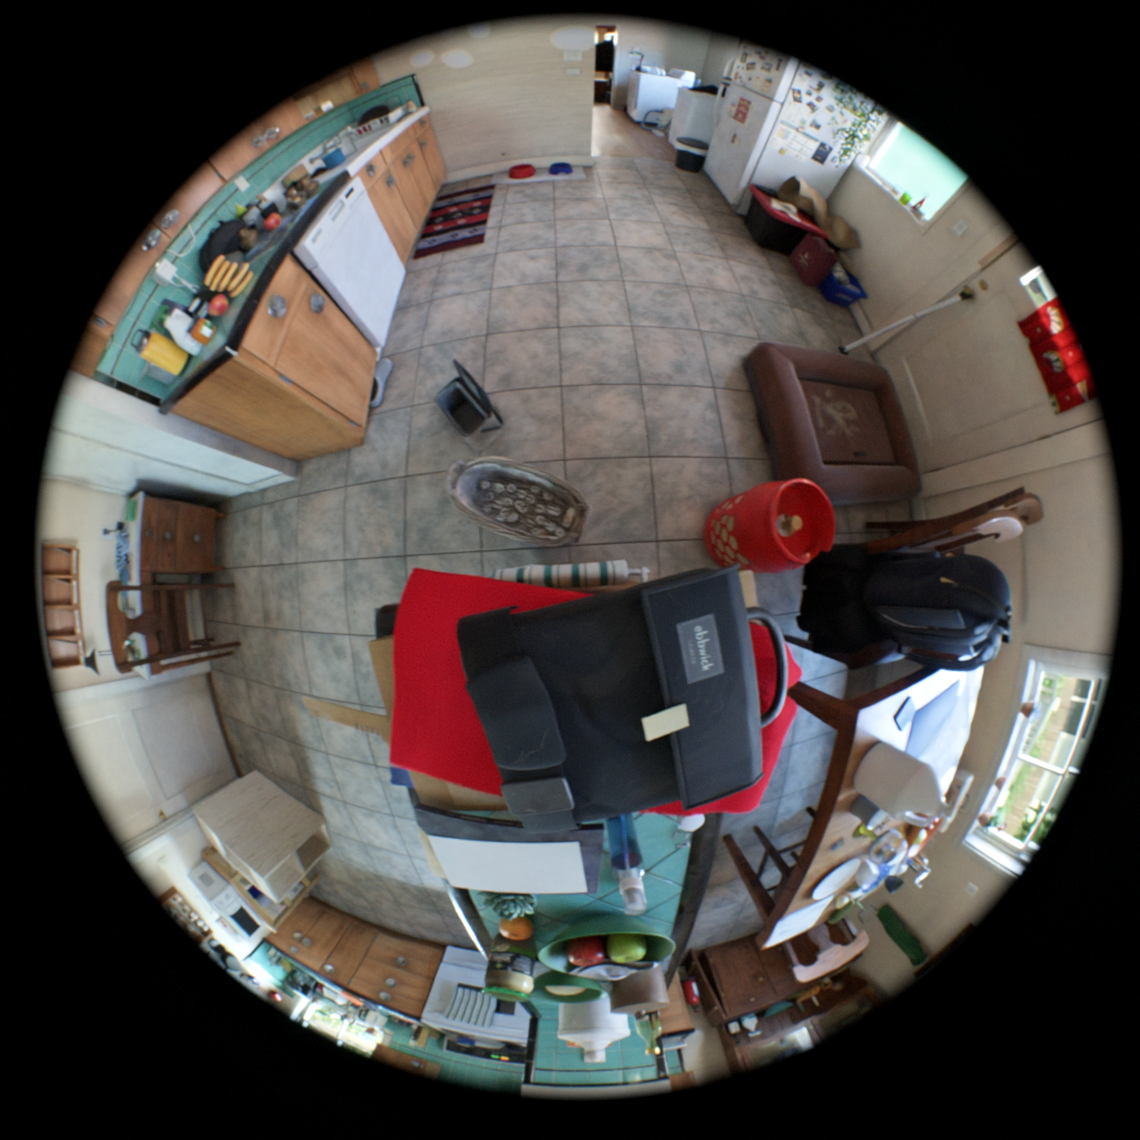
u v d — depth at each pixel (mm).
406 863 1233
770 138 560
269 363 606
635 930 289
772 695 312
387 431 1319
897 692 544
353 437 1213
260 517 1306
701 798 255
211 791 889
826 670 1279
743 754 256
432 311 1345
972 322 471
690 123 945
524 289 1348
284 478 1263
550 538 1282
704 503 1307
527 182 1400
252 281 413
